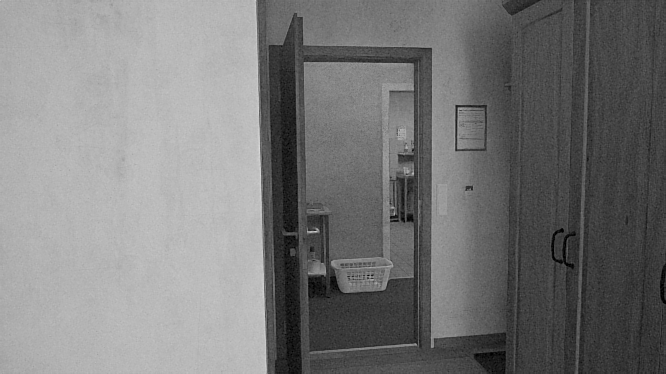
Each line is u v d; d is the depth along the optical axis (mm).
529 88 2084
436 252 3349
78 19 485
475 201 3360
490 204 3379
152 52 499
